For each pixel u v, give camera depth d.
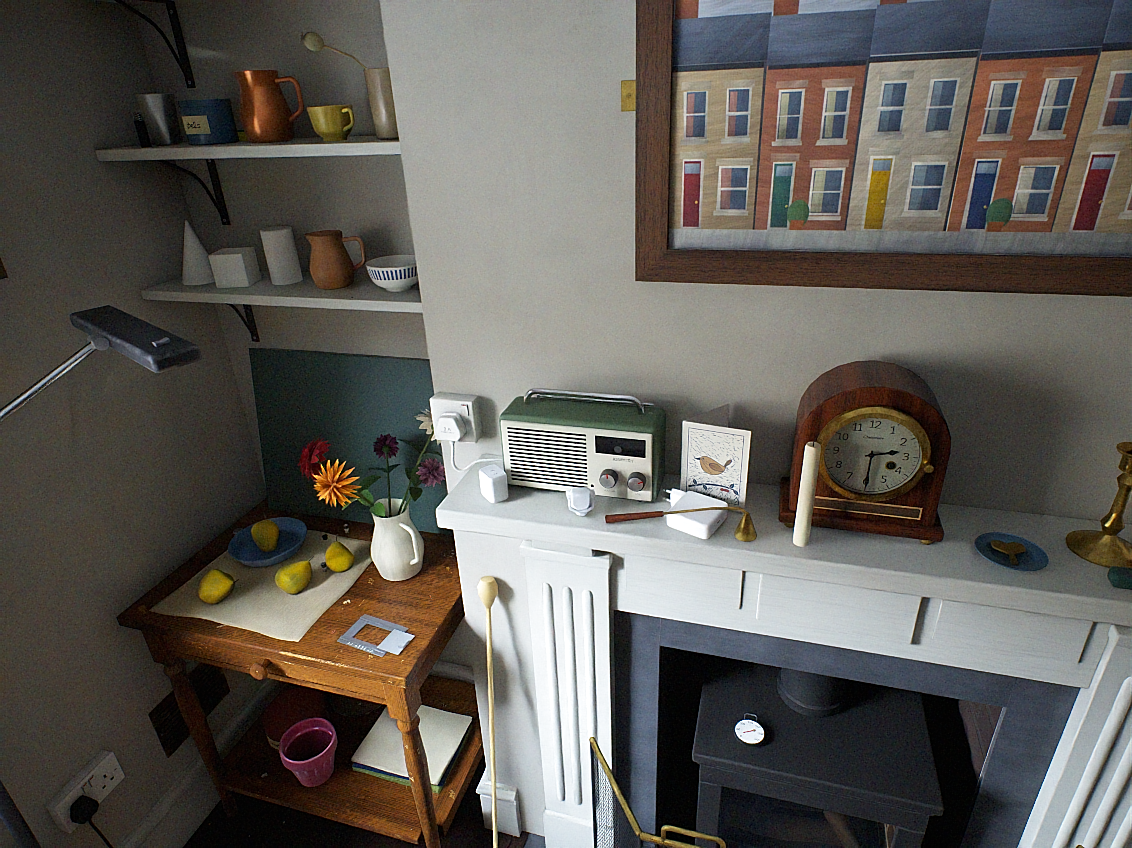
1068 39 0.803
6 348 1.326
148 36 1.532
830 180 0.938
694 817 1.855
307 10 1.406
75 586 1.506
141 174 1.569
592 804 1.470
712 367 1.122
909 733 1.382
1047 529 1.032
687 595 1.288
